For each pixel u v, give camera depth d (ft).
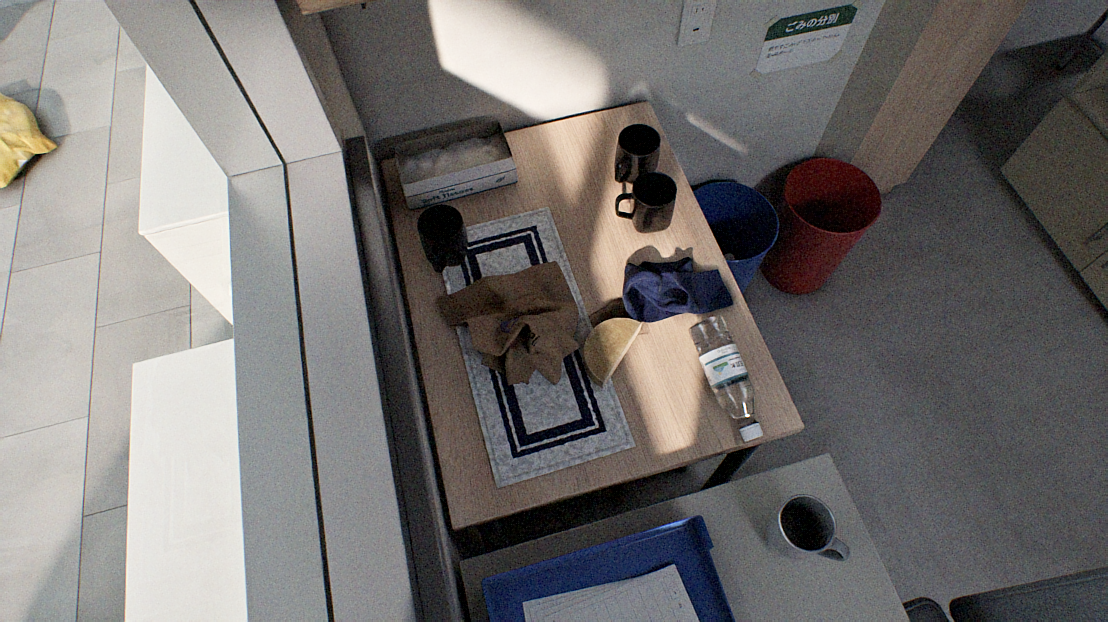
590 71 4.437
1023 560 5.367
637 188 4.086
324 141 2.915
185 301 6.772
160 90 5.298
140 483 3.750
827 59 4.960
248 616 2.066
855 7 4.570
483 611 3.148
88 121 8.061
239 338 2.545
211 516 3.652
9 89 8.387
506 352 3.758
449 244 3.812
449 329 3.886
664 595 3.139
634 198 3.931
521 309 3.871
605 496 5.716
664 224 4.067
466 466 3.490
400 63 3.971
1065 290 6.575
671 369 3.728
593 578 3.199
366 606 2.073
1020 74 8.052
